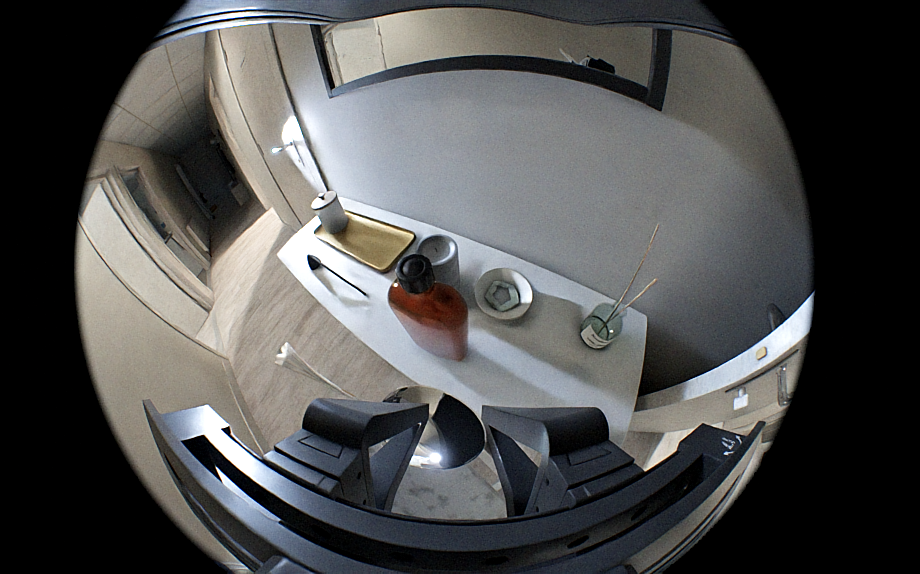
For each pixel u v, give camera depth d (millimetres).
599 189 247
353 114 389
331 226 539
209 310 1409
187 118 1080
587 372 276
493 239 465
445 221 513
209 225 3086
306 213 1196
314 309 1350
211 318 1355
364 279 447
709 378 117
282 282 1551
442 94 270
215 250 2236
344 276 458
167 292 828
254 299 1464
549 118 219
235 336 1223
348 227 567
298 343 1186
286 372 1052
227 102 702
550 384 278
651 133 139
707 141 79
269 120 595
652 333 336
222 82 516
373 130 403
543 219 351
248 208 2905
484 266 436
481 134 297
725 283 138
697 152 101
